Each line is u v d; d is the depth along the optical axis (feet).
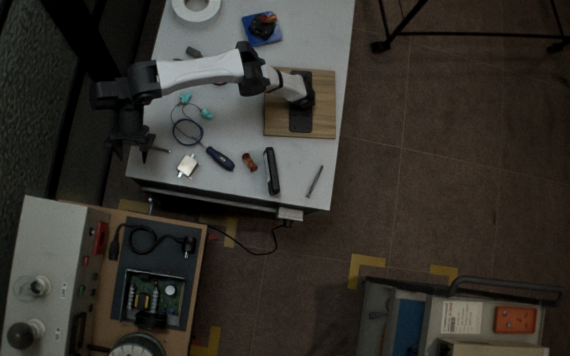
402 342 5.213
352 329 6.665
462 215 7.180
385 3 7.509
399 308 5.265
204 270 6.468
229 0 4.564
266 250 6.640
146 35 6.807
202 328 6.350
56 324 2.961
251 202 4.882
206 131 4.343
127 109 3.147
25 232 3.013
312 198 4.408
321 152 4.484
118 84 2.965
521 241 7.293
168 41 4.408
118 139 3.151
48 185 4.182
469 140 7.386
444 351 4.121
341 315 6.669
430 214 7.096
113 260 3.814
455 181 7.242
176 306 3.806
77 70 4.373
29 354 2.899
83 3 4.085
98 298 3.749
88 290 3.433
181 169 4.164
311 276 6.683
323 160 4.476
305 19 4.659
